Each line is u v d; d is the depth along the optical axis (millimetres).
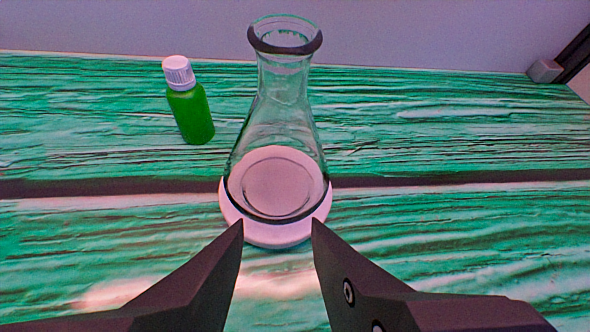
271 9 312
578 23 370
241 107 304
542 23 364
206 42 336
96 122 266
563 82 420
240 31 329
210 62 350
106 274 185
